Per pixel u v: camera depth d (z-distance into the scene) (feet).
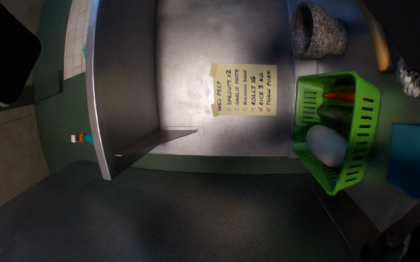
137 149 1.072
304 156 1.232
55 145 2.169
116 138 0.996
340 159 0.741
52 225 0.713
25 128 1.813
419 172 0.221
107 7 0.669
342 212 0.902
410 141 0.288
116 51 0.892
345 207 0.944
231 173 1.753
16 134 1.555
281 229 0.902
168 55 1.466
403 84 0.281
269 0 1.148
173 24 1.359
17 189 1.440
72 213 0.929
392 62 0.364
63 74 1.702
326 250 0.634
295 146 1.408
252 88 1.456
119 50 0.922
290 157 1.538
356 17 0.518
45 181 1.295
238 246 0.811
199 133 1.652
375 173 0.562
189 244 0.838
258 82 1.430
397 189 0.339
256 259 0.701
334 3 0.673
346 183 0.678
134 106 1.211
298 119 1.328
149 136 1.437
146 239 0.848
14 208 0.623
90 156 2.030
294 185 1.412
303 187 1.356
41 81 1.708
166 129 1.691
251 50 1.350
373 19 0.344
